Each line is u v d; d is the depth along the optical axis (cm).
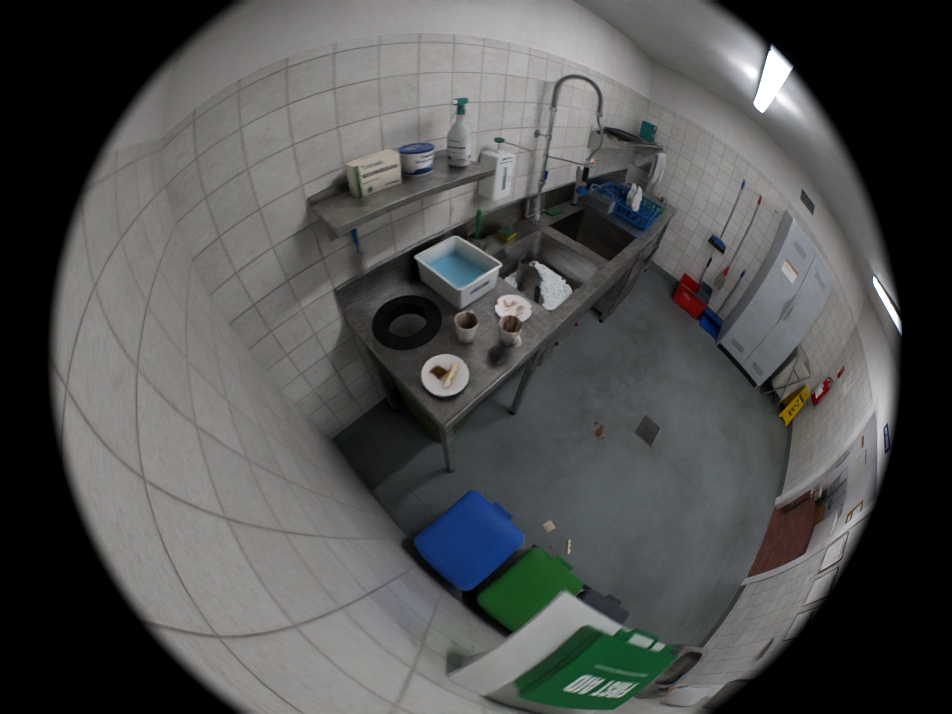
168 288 29.2
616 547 139.7
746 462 162.6
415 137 82.5
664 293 274.3
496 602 81.5
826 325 96.0
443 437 114.1
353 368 142.3
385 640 26.1
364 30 32.9
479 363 105.6
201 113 17.3
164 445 14.8
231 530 19.3
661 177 207.3
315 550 37.2
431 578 93.5
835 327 77.2
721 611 75.3
